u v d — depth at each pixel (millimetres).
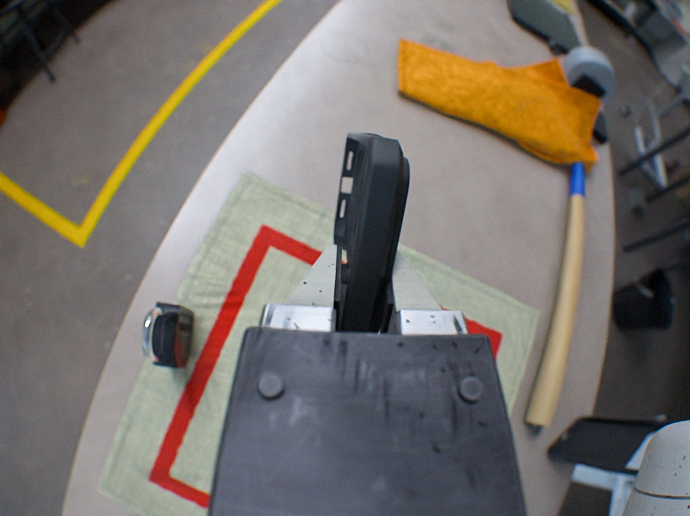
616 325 1314
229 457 56
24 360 764
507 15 605
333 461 57
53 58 1086
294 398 67
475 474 55
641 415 1215
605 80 426
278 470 55
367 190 102
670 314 1119
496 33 560
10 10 610
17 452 647
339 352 77
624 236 1502
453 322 98
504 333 369
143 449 254
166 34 1243
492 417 64
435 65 454
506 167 444
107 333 880
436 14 530
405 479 55
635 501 72
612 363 1249
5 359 738
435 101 430
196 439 271
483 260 391
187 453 265
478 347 79
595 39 2311
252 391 68
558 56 604
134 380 274
